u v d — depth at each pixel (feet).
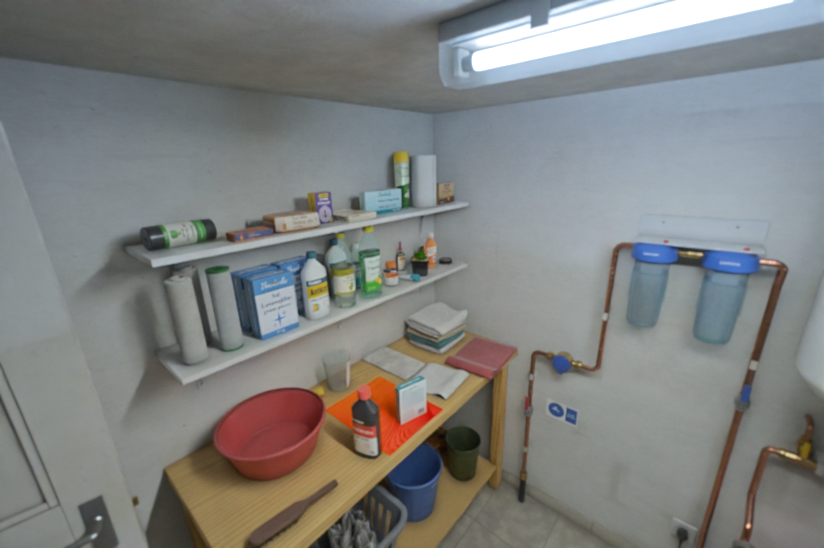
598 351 4.925
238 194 3.859
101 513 2.839
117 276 3.207
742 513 4.490
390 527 5.097
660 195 4.226
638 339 4.767
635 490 5.307
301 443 3.496
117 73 2.970
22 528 2.564
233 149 3.740
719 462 4.512
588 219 4.805
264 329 3.633
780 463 4.122
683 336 4.425
